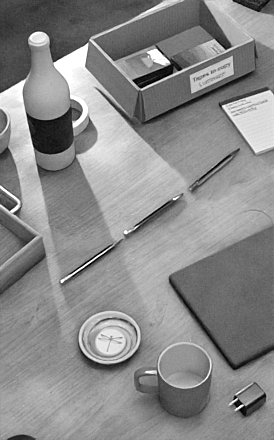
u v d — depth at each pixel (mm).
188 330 1475
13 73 3076
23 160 1720
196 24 1942
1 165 1714
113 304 1511
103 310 1504
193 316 1491
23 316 1501
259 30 1937
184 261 1561
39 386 1419
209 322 1459
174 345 1353
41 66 1531
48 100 1563
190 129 1757
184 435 1359
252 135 1730
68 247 1588
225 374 1422
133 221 1619
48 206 1648
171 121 1772
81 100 1783
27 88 1568
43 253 1565
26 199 1660
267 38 1919
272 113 1766
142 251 1577
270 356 1439
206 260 1536
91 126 1770
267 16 1966
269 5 1990
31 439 1332
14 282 1542
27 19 3257
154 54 1843
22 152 1733
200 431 1362
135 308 1505
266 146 1711
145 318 1492
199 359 1371
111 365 1439
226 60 1776
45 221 1626
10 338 1475
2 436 1366
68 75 1865
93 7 3286
